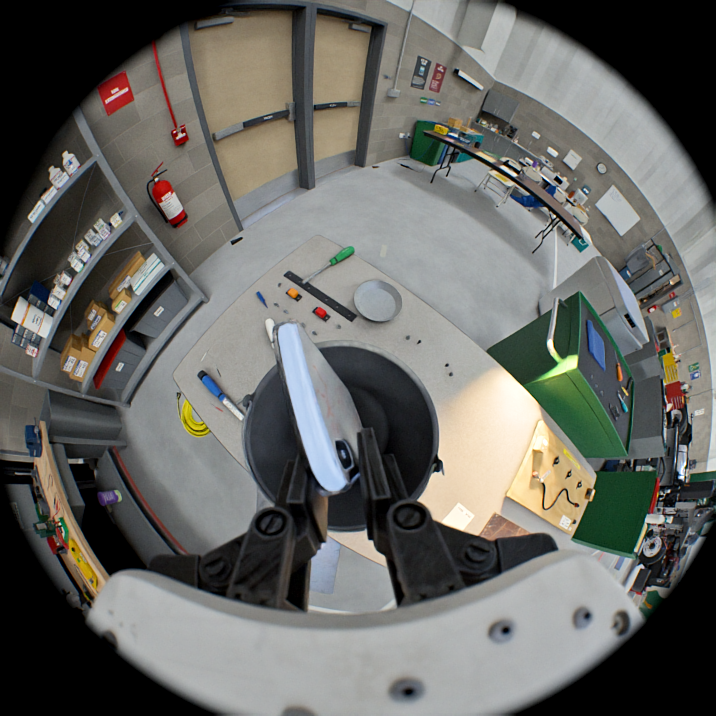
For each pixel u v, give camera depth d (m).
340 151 1.838
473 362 0.640
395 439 0.474
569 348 0.522
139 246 0.819
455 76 1.120
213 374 0.538
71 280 0.313
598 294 0.945
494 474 0.537
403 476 0.340
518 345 0.926
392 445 0.482
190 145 0.601
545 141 2.071
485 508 0.500
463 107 2.024
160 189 0.620
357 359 0.377
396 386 0.393
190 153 0.654
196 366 0.536
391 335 0.634
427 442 0.317
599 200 2.138
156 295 0.937
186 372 0.526
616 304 0.771
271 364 0.569
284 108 0.901
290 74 0.578
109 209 0.421
